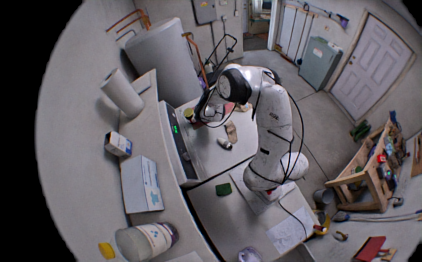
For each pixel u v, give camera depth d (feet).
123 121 1.473
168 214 0.967
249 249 1.750
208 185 2.480
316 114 6.889
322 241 3.214
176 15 4.370
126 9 1.616
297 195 2.348
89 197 0.455
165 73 2.574
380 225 1.492
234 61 9.224
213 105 2.315
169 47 2.151
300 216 2.138
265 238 1.974
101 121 1.013
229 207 2.284
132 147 1.279
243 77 1.047
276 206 2.272
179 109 3.363
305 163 1.359
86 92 0.702
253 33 11.975
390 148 2.625
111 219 0.600
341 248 2.106
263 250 1.847
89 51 0.596
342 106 7.232
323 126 6.523
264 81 1.164
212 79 6.705
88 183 0.517
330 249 2.452
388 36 1.698
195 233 0.902
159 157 1.230
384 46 2.325
